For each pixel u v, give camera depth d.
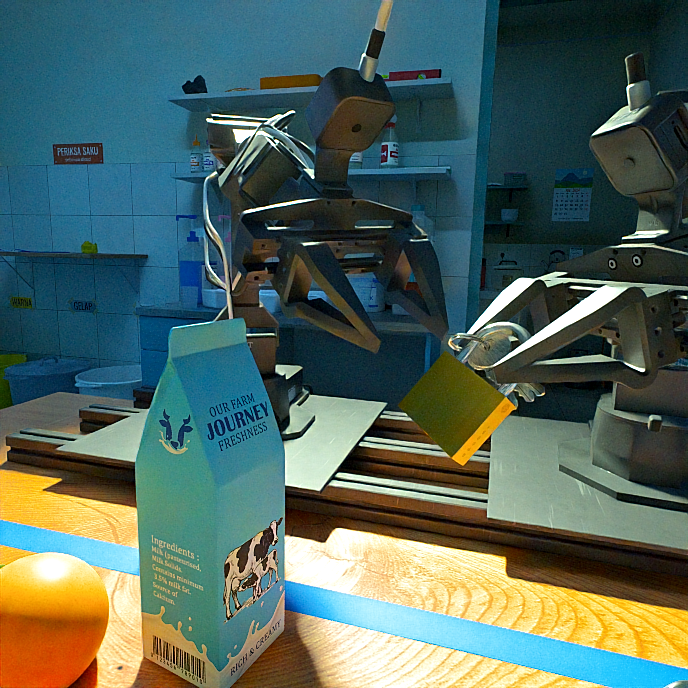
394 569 0.535
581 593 0.505
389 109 0.345
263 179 0.440
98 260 2.719
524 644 0.437
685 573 0.533
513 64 4.518
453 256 2.237
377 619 0.462
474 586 0.511
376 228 0.410
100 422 0.905
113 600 0.480
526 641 0.440
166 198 2.559
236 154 0.547
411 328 1.864
